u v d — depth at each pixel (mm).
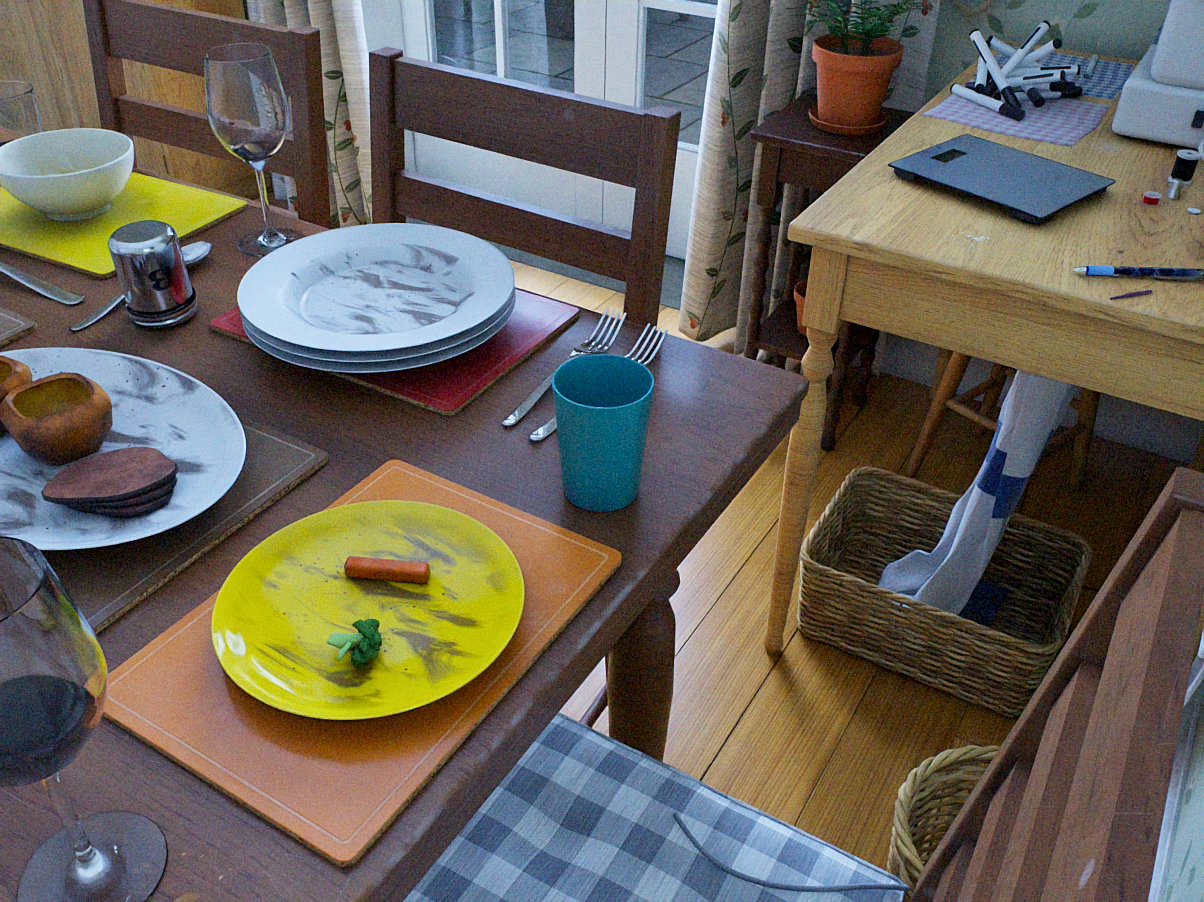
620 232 1080
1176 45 1403
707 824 871
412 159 3140
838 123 1852
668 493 822
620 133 1026
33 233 1169
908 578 1734
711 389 943
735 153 2206
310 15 2563
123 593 716
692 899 821
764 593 1812
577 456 772
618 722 1166
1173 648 458
